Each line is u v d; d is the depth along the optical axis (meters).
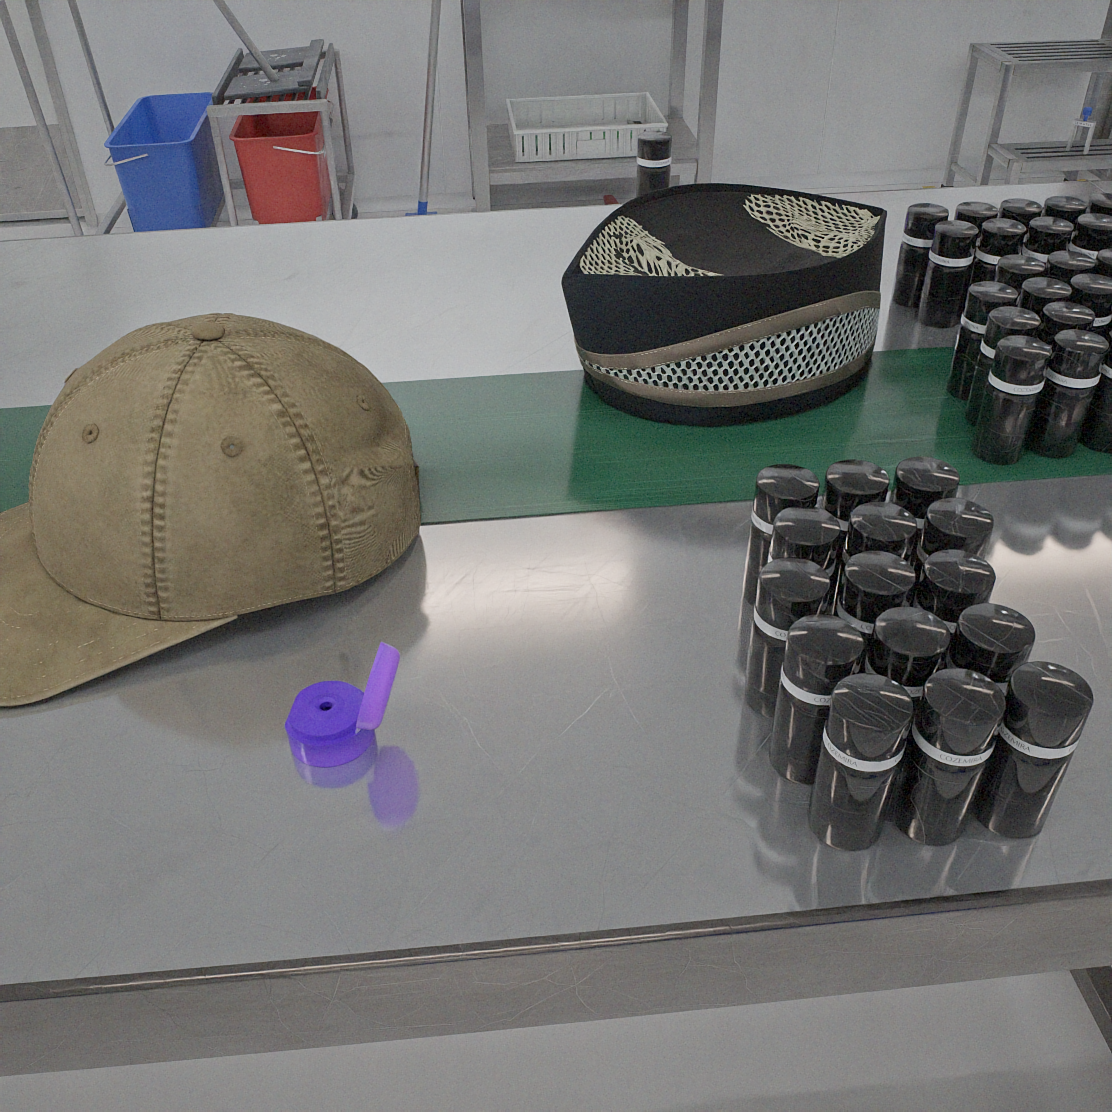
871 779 0.398
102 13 2.882
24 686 0.498
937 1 3.059
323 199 2.775
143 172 2.622
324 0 2.915
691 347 0.647
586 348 0.677
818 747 0.437
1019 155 2.907
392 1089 1.166
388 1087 1.168
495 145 2.933
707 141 2.753
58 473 0.502
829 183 3.343
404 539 0.573
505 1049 1.199
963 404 0.693
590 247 0.682
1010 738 0.403
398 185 3.240
